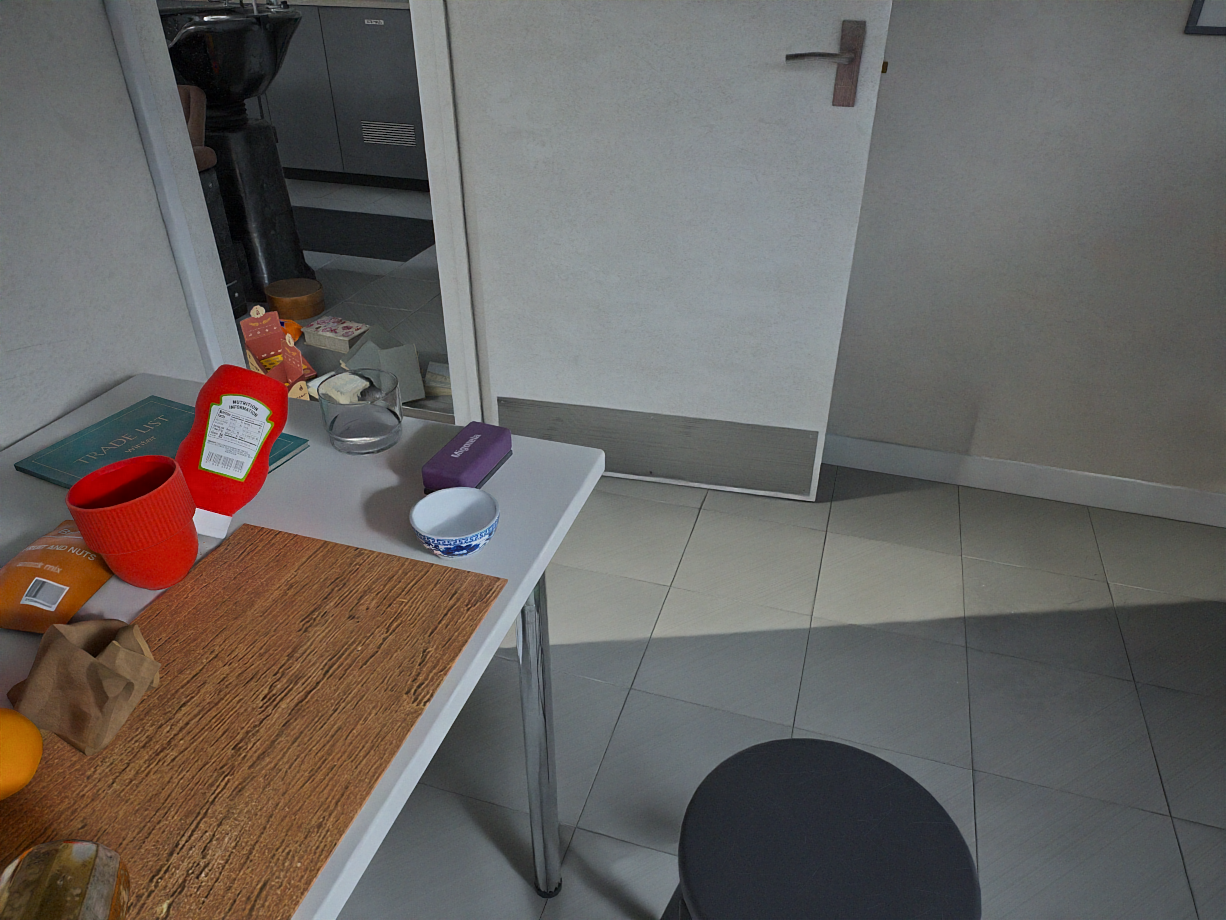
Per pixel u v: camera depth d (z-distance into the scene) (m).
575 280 1.961
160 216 1.095
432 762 1.474
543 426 2.184
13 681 0.645
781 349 1.943
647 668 1.664
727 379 2.010
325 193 4.527
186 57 2.729
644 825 1.374
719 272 1.880
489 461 0.873
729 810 0.888
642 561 1.942
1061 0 1.651
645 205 1.838
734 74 1.668
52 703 0.589
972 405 2.110
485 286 2.016
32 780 0.567
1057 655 1.703
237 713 0.616
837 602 1.830
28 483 0.870
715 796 0.901
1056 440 2.093
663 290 1.929
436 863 1.316
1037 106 1.751
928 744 1.515
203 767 0.577
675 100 1.716
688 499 2.152
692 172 1.781
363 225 4.044
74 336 1.003
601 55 1.701
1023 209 1.856
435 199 1.989
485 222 1.933
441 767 1.465
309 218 4.131
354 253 3.706
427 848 1.337
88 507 0.708
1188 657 1.701
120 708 0.590
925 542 2.011
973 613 1.804
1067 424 2.065
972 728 1.546
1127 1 1.622
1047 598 1.847
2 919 0.419
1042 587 1.877
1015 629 1.765
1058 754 1.499
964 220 1.902
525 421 2.188
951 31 1.730
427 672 0.652
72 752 0.586
